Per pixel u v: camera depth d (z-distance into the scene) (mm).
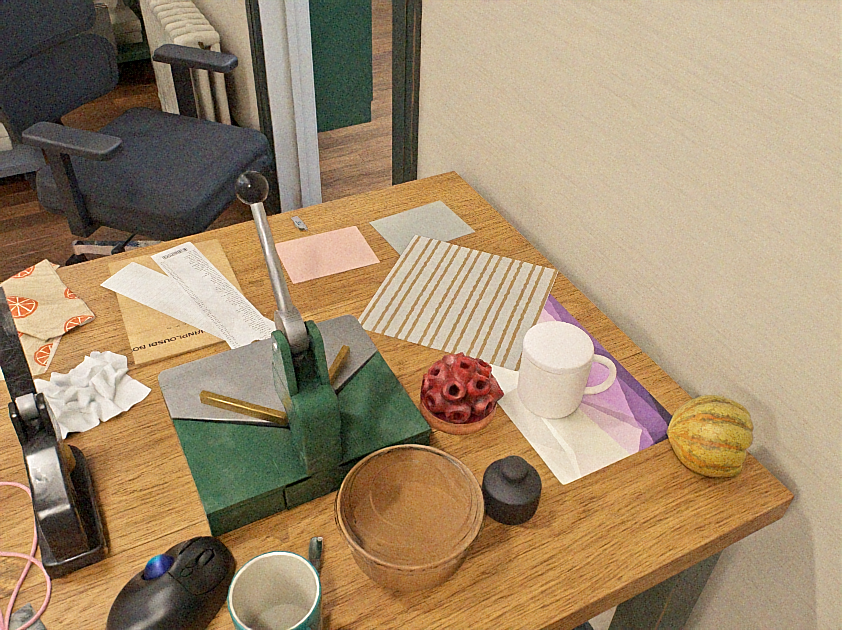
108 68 2319
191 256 1180
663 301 1034
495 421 949
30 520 826
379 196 1333
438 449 835
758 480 891
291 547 809
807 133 764
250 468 825
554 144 1156
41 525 732
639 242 1044
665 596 996
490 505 830
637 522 843
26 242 2678
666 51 901
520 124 1224
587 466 899
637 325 1100
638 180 1010
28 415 773
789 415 891
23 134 1876
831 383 824
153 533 818
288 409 799
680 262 982
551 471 893
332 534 822
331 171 3095
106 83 2331
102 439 913
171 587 717
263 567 707
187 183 2050
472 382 908
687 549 819
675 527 840
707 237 927
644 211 1016
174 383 916
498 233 1257
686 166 925
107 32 3455
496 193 1355
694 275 966
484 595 773
